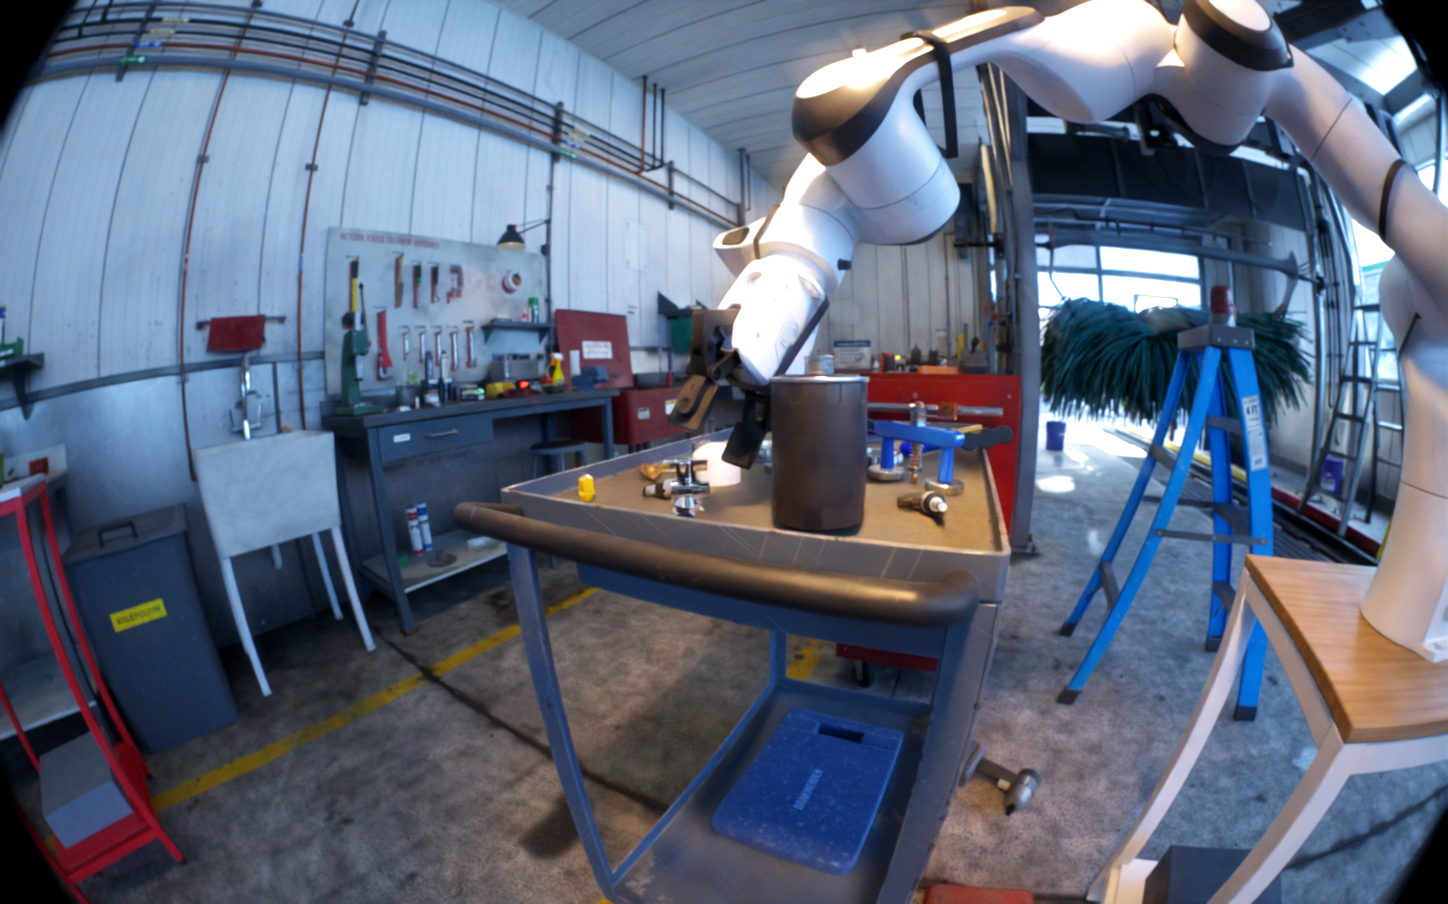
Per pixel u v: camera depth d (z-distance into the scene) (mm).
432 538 2259
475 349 2479
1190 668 1097
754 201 5707
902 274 6962
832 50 2955
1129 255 5206
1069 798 794
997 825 785
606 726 1247
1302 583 267
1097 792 778
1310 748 485
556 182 2885
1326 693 134
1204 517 2490
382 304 1924
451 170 2156
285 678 1167
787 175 5785
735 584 242
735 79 3457
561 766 511
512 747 1115
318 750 900
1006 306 2923
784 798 782
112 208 559
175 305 986
